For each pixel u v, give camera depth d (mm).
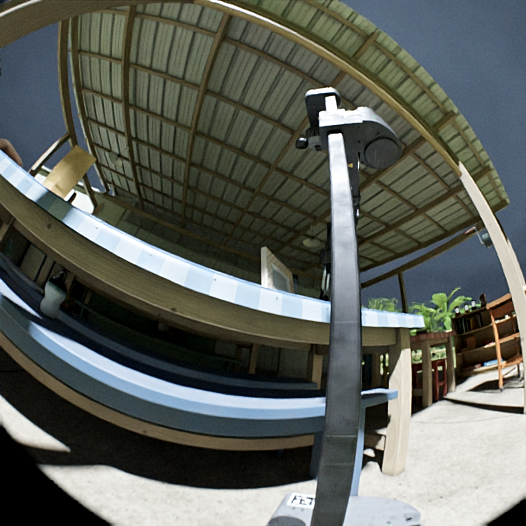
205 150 2708
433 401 1133
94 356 232
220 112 2149
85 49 1134
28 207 237
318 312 521
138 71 1618
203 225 4511
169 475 173
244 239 4848
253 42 1467
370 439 479
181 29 1291
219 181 3195
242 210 3731
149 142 2623
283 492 228
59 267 2171
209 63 1512
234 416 287
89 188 2869
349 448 110
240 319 475
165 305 394
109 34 1105
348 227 296
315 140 688
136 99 1975
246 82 1836
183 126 2305
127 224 3771
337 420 137
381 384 2713
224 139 2506
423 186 2674
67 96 1351
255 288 476
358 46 1402
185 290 442
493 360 1494
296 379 908
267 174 2715
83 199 3268
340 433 126
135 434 316
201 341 2981
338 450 111
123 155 2851
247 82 1847
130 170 3185
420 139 1965
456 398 995
